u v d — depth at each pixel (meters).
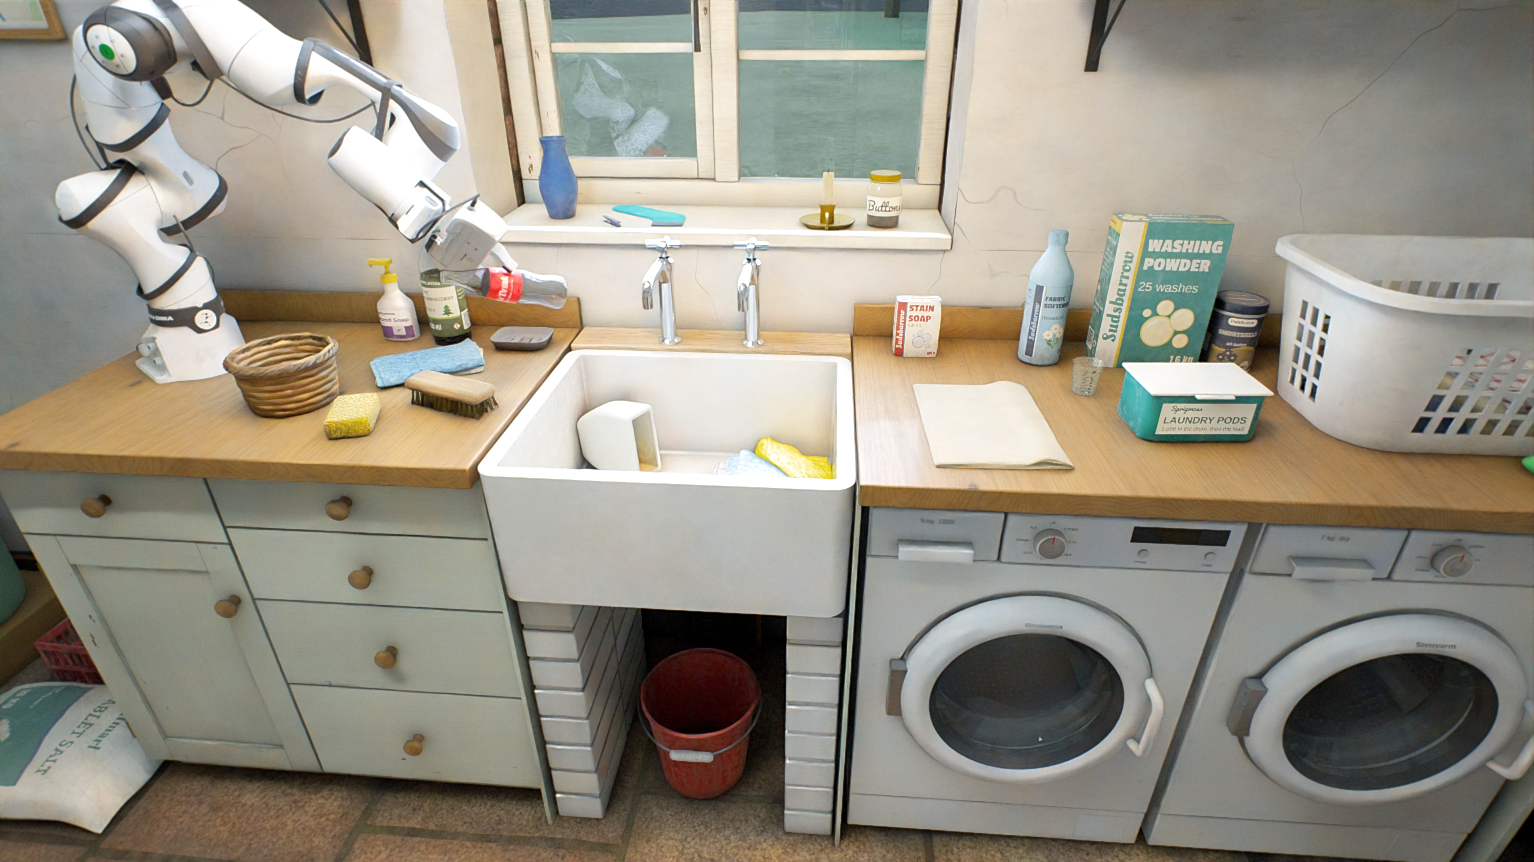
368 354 1.617
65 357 1.912
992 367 1.549
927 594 1.336
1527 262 1.384
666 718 1.801
